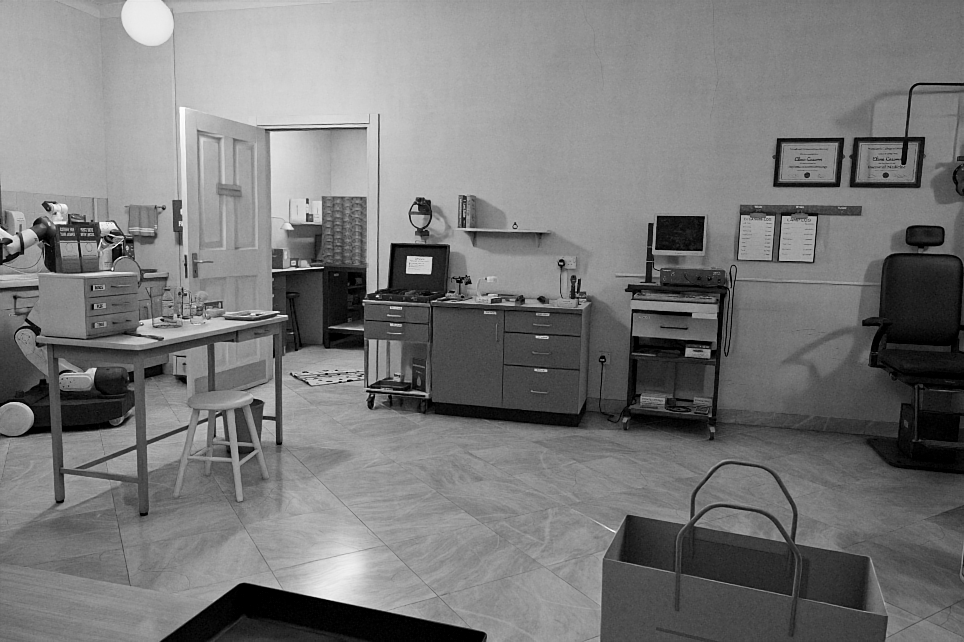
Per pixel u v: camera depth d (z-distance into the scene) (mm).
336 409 4913
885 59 4340
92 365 5156
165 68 5658
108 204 5946
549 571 2597
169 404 4935
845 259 4524
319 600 845
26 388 4628
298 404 5029
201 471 3580
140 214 5771
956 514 3258
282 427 4073
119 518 2975
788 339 4667
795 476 3739
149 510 3068
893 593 2498
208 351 4114
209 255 4938
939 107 4294
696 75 4632
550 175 4954
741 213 4630
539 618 2274
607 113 4806
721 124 4626
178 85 5644
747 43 4531
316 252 8555
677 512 3197
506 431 4464
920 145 4329
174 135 5687
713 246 4724
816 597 586
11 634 830
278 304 6727
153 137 5758
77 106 5594
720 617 521
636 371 4879
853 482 3665
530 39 4884
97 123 5798
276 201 7689
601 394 5018
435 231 5221
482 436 4338
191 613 886
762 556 599
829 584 581
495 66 4968
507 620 2257
